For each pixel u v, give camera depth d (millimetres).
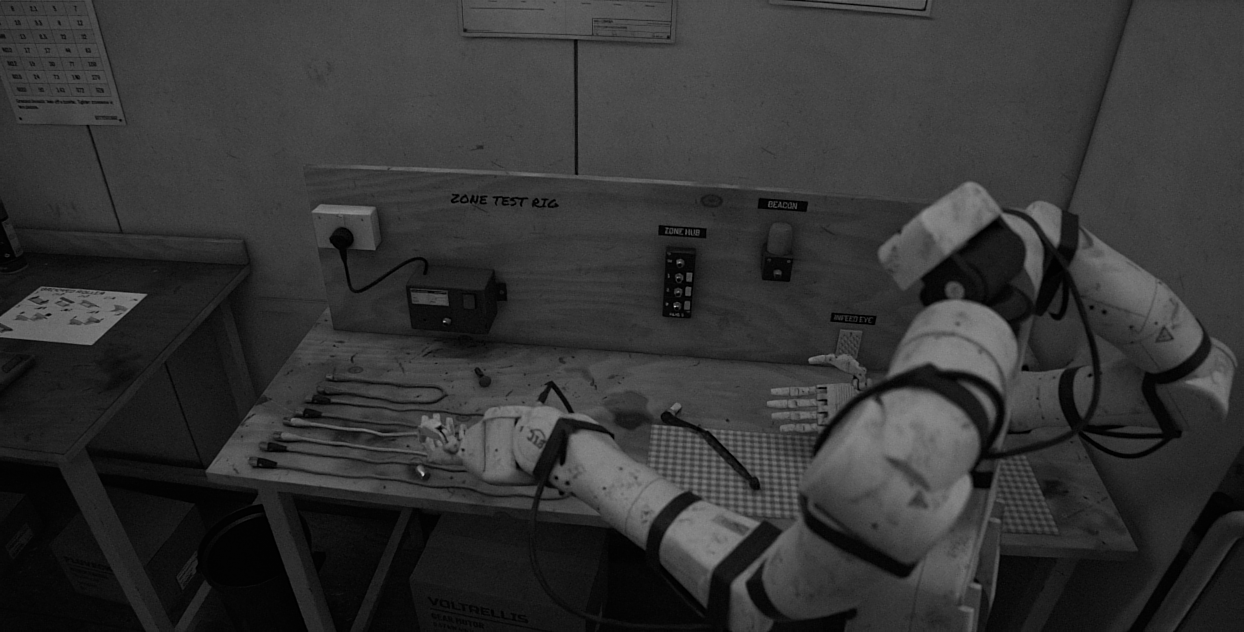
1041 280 894
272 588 1627
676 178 1656
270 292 1914
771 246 1383
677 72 1534
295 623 1733
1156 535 1196
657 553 866
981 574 968
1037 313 927
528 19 1499
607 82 1558
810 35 1468
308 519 2316
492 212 1443
